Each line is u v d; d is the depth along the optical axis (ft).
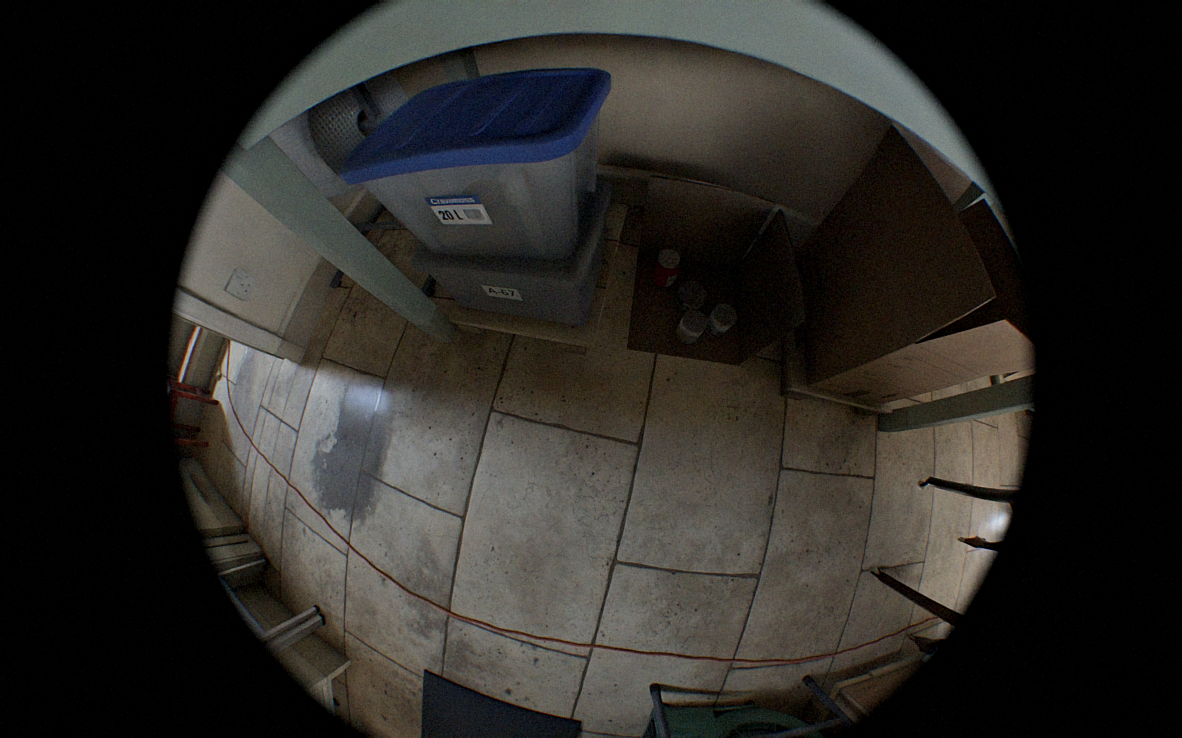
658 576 1.884
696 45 1.181
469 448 2.196
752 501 2.029
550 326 2.197
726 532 1.966
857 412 2.160
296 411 2.288
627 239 2.770
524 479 2.124
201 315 1.102
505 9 0.242
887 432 2.103
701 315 2.199
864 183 1.294
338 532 1.925
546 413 2.275
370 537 1.936
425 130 0.843
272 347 2.024
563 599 1.837
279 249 1.849
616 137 2.160
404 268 2.769
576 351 2.335
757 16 0.198
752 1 0.178
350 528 1.952
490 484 2.112
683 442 2.189
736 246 2.300
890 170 1.005
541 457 2.174
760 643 1.628
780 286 1.760
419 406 2.302
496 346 2.451
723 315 2.190
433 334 2.277
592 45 1.320
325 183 1.310
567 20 0.267
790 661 1.508
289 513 1.935
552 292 1.731
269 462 2.096
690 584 1.852
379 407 2.302
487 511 2.047
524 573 1.901
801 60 0.239
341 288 2.754
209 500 1.565
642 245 2.542
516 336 2.474
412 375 2.389
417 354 2.449
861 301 1.439
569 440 2.210
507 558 1.936
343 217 1.030
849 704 0.943
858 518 1.901
